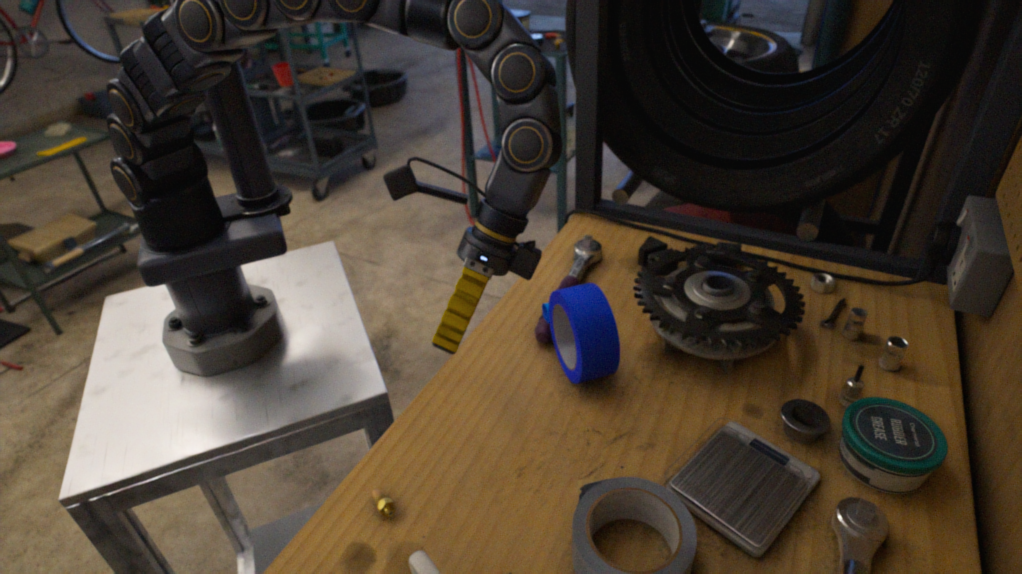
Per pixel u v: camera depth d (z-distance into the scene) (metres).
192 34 0.558
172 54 0.583
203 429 0.773
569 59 1.060
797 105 1.269
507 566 0.567
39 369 2.182
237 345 0.843
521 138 0.488
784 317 0.724
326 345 0.897
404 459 0.674
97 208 3.226
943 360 0.759
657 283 0.792
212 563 1.538
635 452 0.667
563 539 0.587
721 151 1.170
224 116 0.777
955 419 0.683
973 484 0.649
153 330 0.946
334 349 0.888
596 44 0.962
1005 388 0.629
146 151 0.698
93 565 1.550
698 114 1.230
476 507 0.620
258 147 0.819
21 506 1.709
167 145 0.716
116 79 0.643
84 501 0.719
